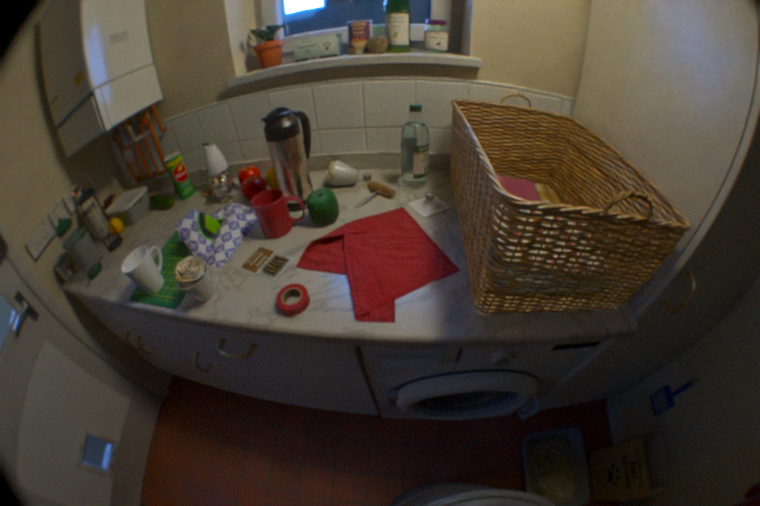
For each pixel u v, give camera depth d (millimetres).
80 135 386
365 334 449
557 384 742
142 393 924
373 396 863
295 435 1058
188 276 429
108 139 676
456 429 1089
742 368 323
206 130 735
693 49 156
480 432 1070
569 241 317
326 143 801
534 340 437
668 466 486
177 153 702
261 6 545
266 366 678
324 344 530
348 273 531
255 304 488
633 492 523
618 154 453
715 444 322
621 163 450
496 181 310
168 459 840
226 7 437
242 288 516
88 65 240
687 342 569
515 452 984
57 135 368
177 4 368
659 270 374
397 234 622
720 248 268
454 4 579
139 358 955
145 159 746
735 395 319
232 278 535
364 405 899
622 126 440
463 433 1073
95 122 377
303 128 634
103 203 698
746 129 118
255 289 514
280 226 605
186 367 875
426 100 690
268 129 532
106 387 688
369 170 849
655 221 270
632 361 624
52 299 447
